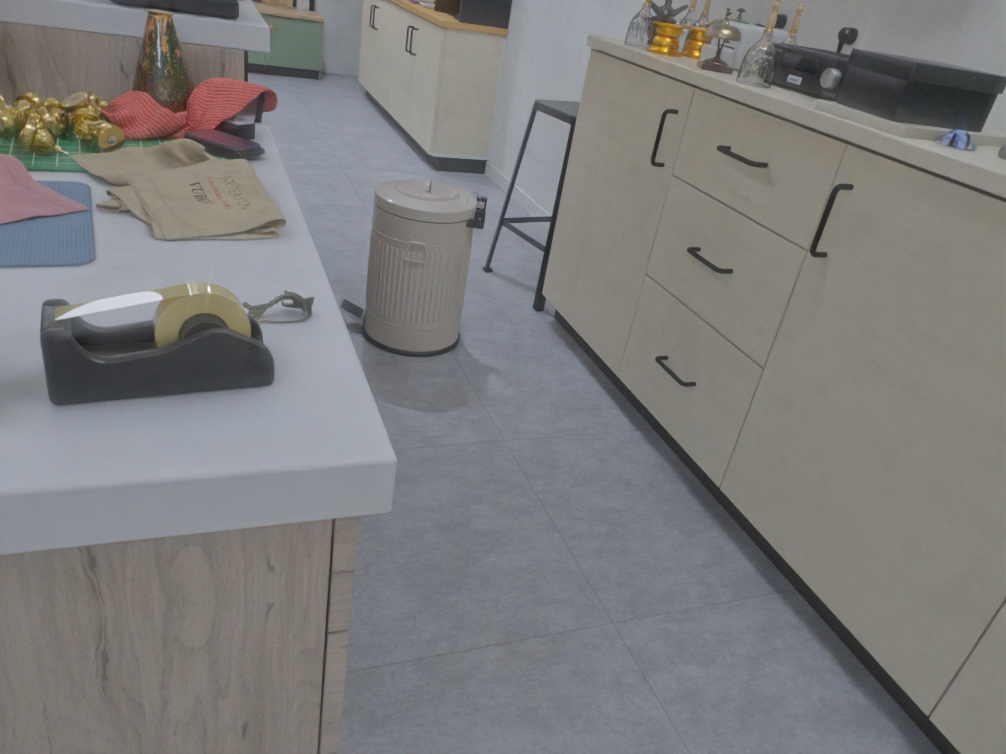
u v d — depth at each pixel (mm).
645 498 1785
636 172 1987
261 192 889
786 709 1315
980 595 1146
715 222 1694
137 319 638
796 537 1497
